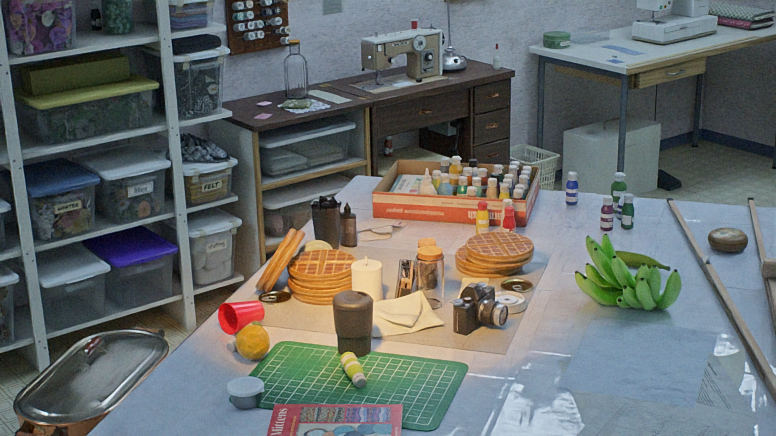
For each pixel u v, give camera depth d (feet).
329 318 9.132
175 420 7.737
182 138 14.747
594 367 8.263
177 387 8.162
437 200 11.004
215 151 14.530
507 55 18.151
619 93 19.978
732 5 19.713
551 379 8.133
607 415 7.638
